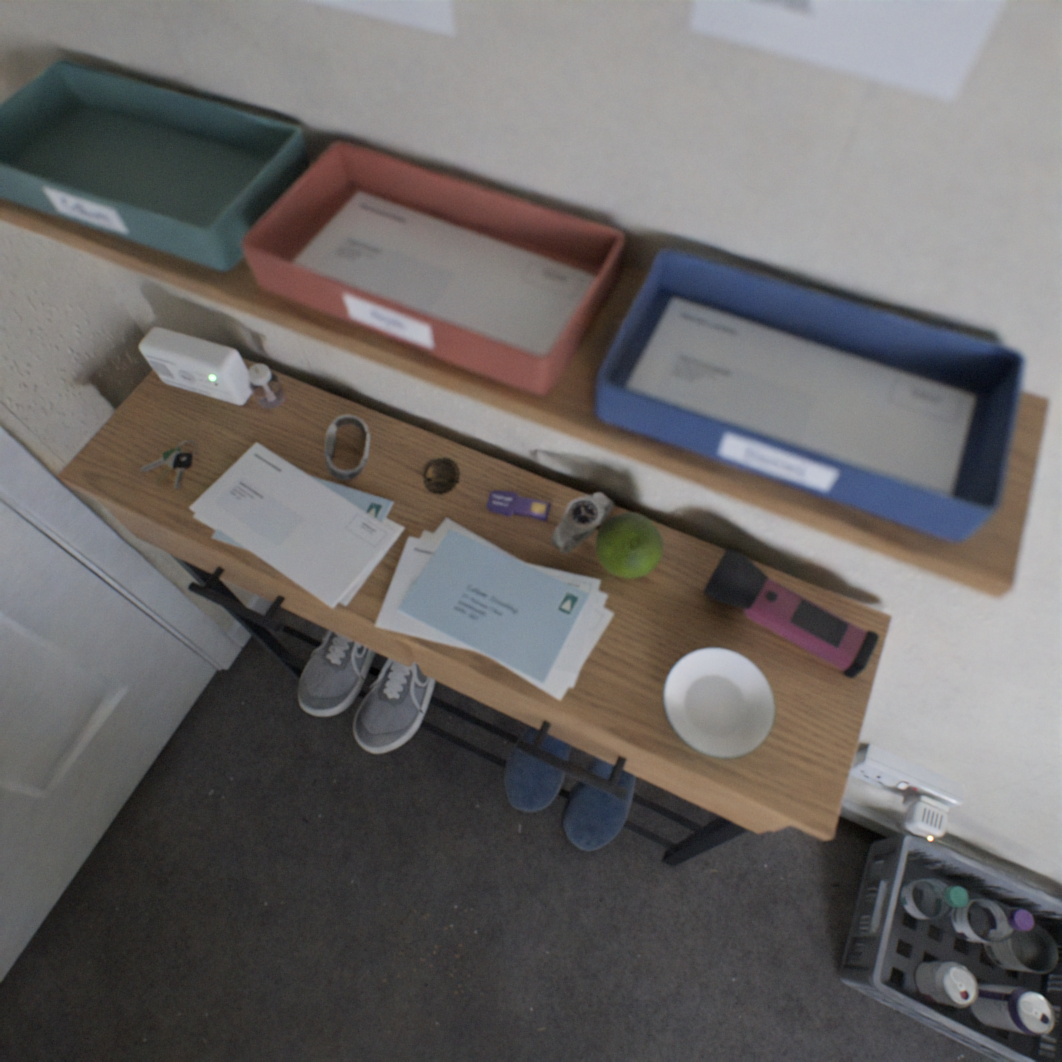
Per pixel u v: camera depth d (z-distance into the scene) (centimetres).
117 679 134.0
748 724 73.0
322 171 58.7
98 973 137.5
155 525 86.9
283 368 99.1
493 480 87.9
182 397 94.2
